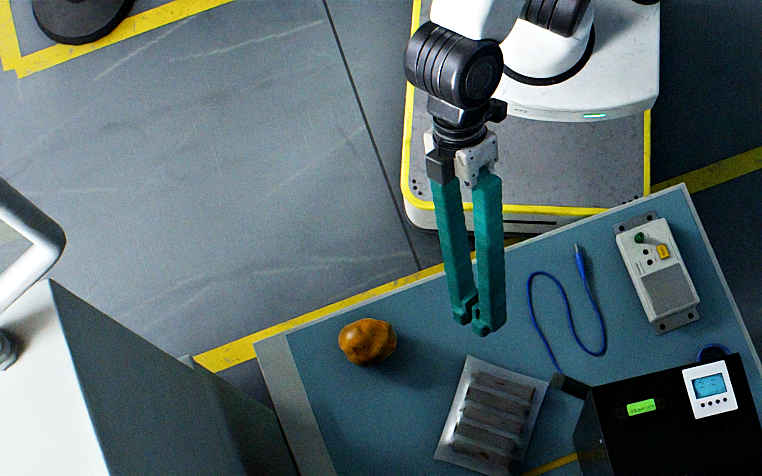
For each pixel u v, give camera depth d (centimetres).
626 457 153.0
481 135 145.0
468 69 135.0
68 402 100.2
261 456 199.4
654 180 281.7
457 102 136.2
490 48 136.8
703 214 282.6
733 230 283.4
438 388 184.4
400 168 268.7
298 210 261.2
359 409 180.8
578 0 195.4
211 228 255.7
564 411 188.1
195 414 152.4
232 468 165.3
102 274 247.7
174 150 257.3
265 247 257.7
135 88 258.1
